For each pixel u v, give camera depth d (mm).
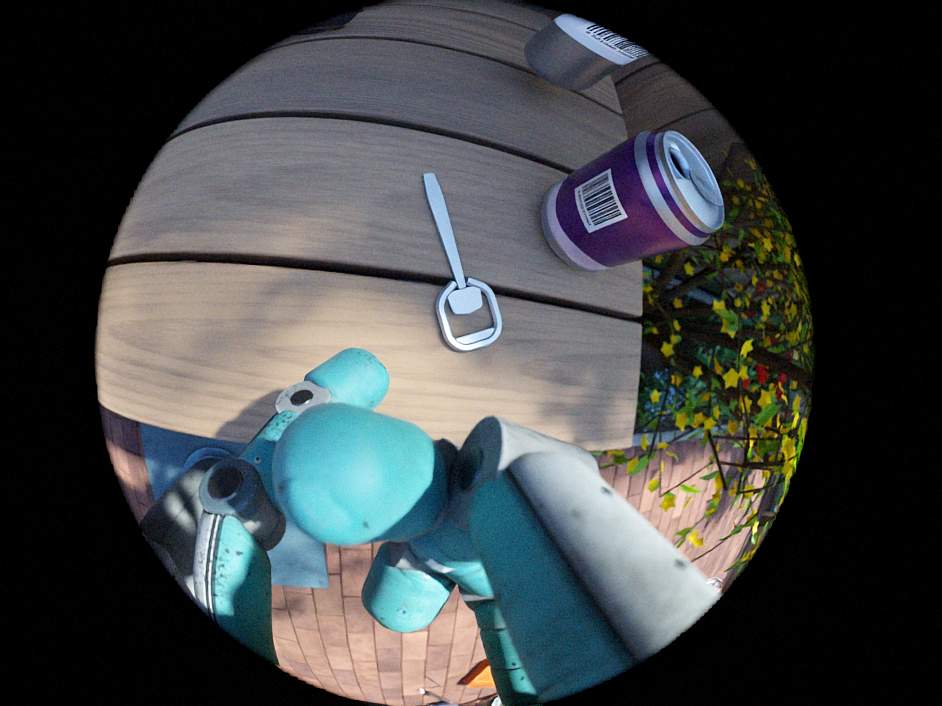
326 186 186
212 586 51
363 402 126
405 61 198
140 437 775
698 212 132
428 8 202
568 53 155
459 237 212
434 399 207
